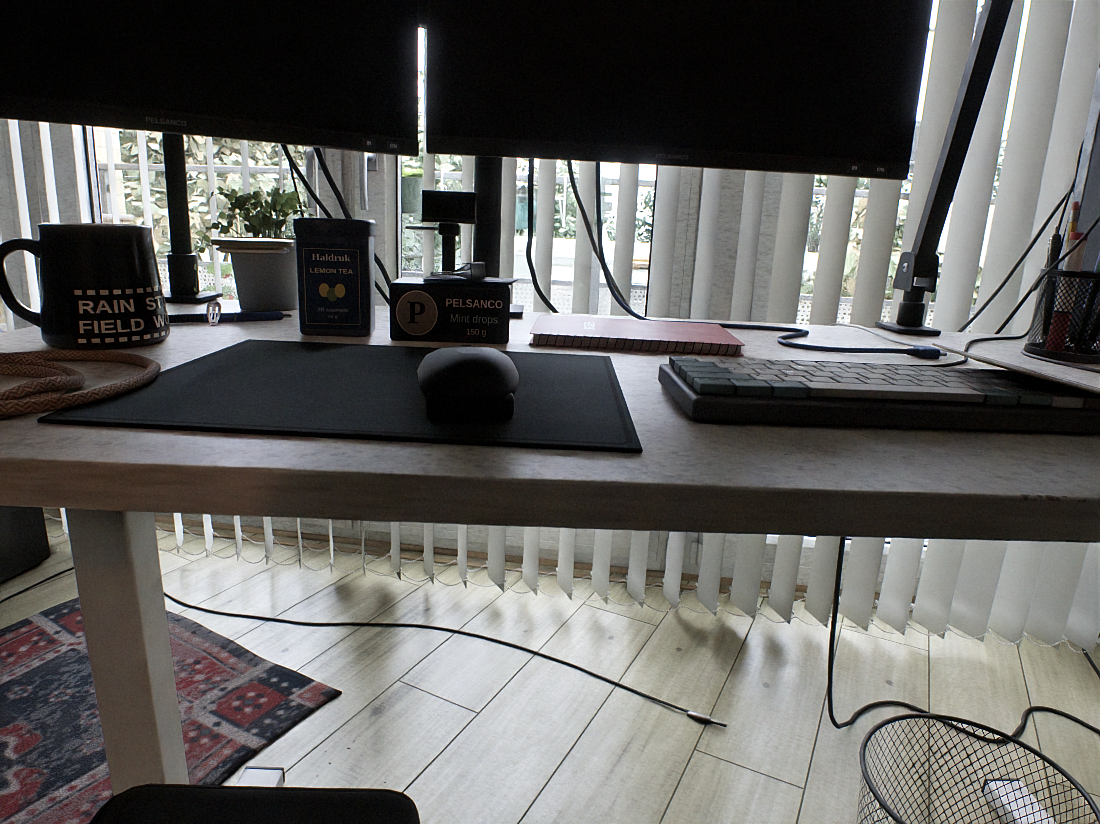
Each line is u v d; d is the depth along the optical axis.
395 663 1.440
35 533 1.709
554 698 1.357
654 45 0.733
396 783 1.129
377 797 0.215
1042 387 0.476
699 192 1.605
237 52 0.659
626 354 0.660
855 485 0.339
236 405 0.414
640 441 0.393
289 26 0.684
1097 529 0.340
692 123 0.755
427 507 0.329
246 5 0.654
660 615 1.670
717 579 1.596
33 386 0.396
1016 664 1.522
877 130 0.760
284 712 1.268
